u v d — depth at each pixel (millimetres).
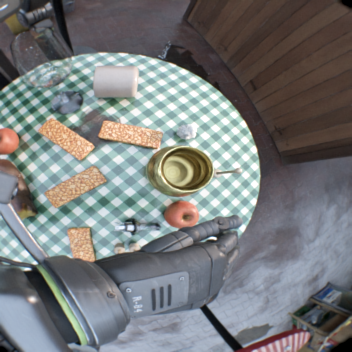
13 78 465
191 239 127
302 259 1723
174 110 414
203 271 107
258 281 1583
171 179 395
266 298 1598
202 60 1640
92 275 76
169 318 1367
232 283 1522
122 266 92
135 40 1514
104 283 74
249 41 1238
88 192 364
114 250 340
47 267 71
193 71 1606
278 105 1427
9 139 292
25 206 299
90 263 90
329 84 903
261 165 1663
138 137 378
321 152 1244
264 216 1633
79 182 348
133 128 378
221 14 1222
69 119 365
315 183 1814
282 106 1395
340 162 1967
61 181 354
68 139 348
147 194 388
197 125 423
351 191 2000
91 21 1430
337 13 419
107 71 309
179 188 304
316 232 1787
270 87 1390
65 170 357
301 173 1773
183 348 1345
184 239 124
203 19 1450
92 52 1395
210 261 111
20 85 341
